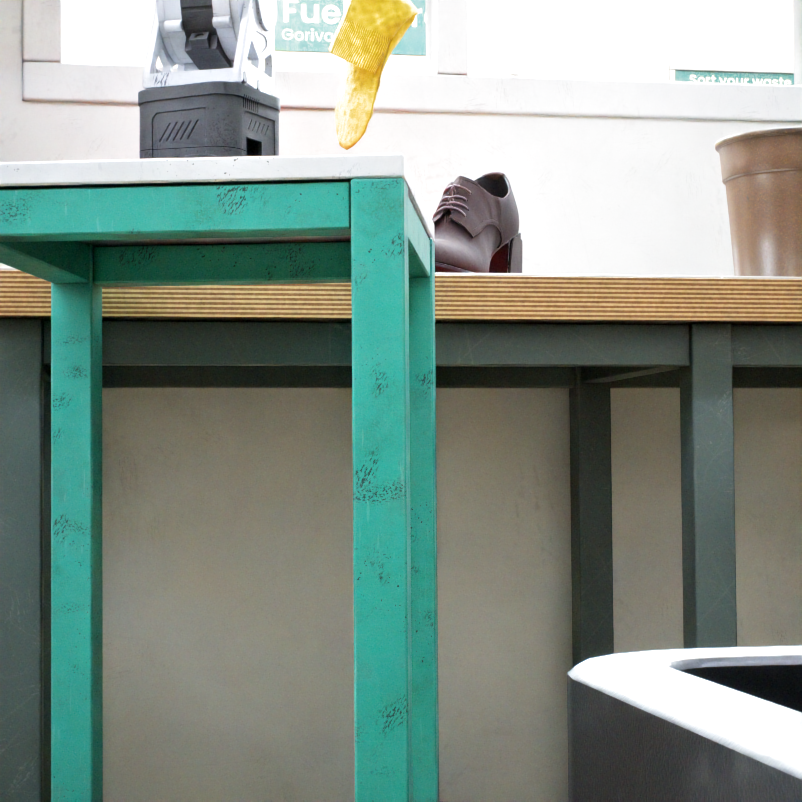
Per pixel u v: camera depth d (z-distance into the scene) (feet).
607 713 0.577
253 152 4.332
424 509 4.572
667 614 6.815
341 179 3.694
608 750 0.576
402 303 3.658
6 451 4.916
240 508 6.556
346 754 6.583
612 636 6.539
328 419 6.625
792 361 5.344
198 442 6.540
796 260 5.625
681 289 5.151
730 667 0.658
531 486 6.746
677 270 6.881
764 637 6.877
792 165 5.603
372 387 3.656
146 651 6.475
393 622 3.633
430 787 4.541
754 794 0.446
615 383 6.609
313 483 6.605
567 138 6.829
